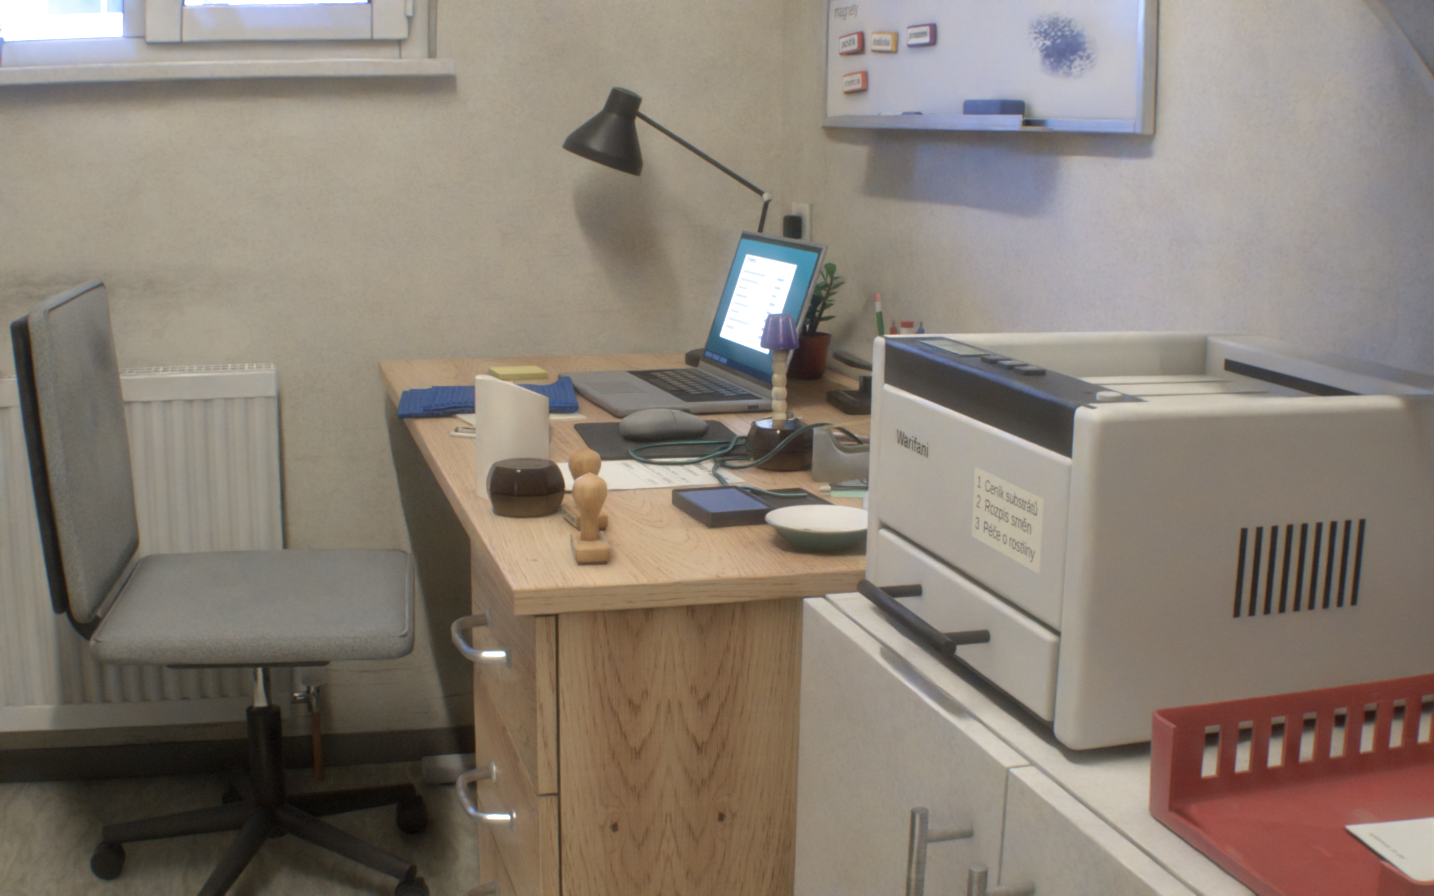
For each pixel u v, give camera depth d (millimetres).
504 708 1601
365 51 2735
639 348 2868
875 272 2469
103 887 2334
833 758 1345
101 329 2294
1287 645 1053
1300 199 1443
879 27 2369
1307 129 1424
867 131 2472
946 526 1198
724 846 1488
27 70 2463
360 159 2677
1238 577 1031
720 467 1879
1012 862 1023
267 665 2271
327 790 2749
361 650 2140
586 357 2762
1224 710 951
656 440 2016
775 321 1931
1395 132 1303
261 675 2348
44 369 2019
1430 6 1243
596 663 1421
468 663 2893
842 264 2602
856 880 1301
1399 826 901
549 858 1446
